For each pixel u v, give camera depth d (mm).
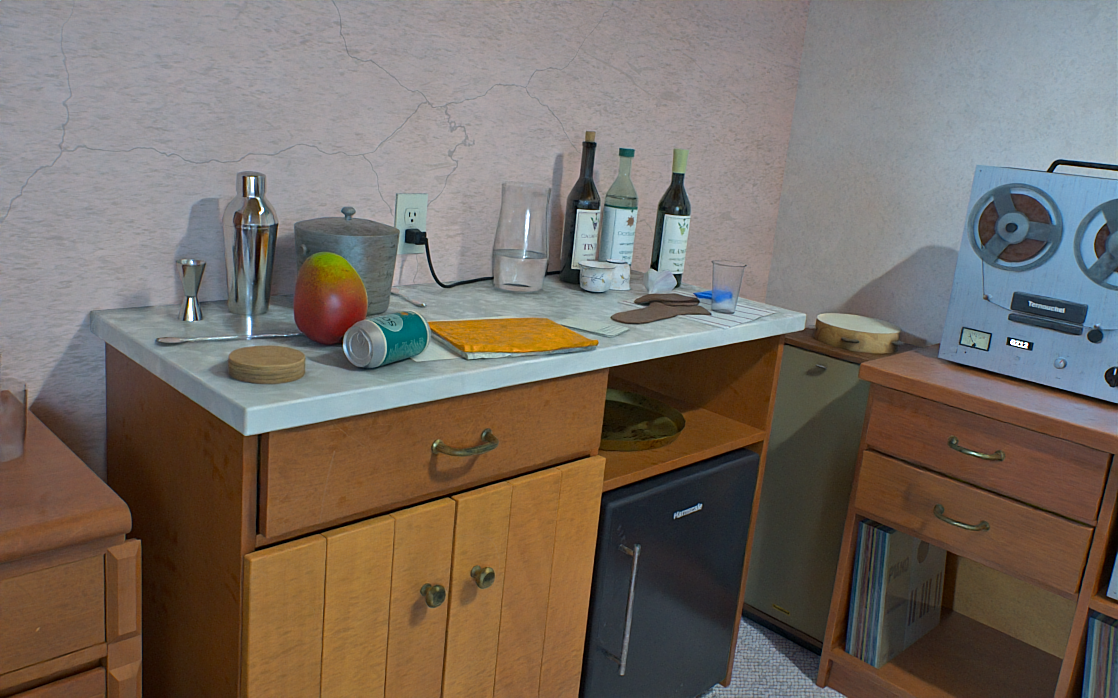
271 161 1580
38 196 1344
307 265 1343
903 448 1936
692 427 1959
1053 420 1711
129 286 1464
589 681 1716
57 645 1051
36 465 1133
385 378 1237
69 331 1417
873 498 1995
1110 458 1673
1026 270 1904
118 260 1443
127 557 1075
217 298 1570
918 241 2412
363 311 1353
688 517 1818
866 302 2531
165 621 1360
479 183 1905
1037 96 2178
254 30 1508
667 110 2259
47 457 1159
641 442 1782
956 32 2296
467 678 1470
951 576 2363
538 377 1406
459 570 1401
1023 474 1769
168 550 1327
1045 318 1888
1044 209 1853
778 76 2547
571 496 1545
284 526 1166
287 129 1587
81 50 1339
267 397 1122
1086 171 2119
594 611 1684
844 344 2169
